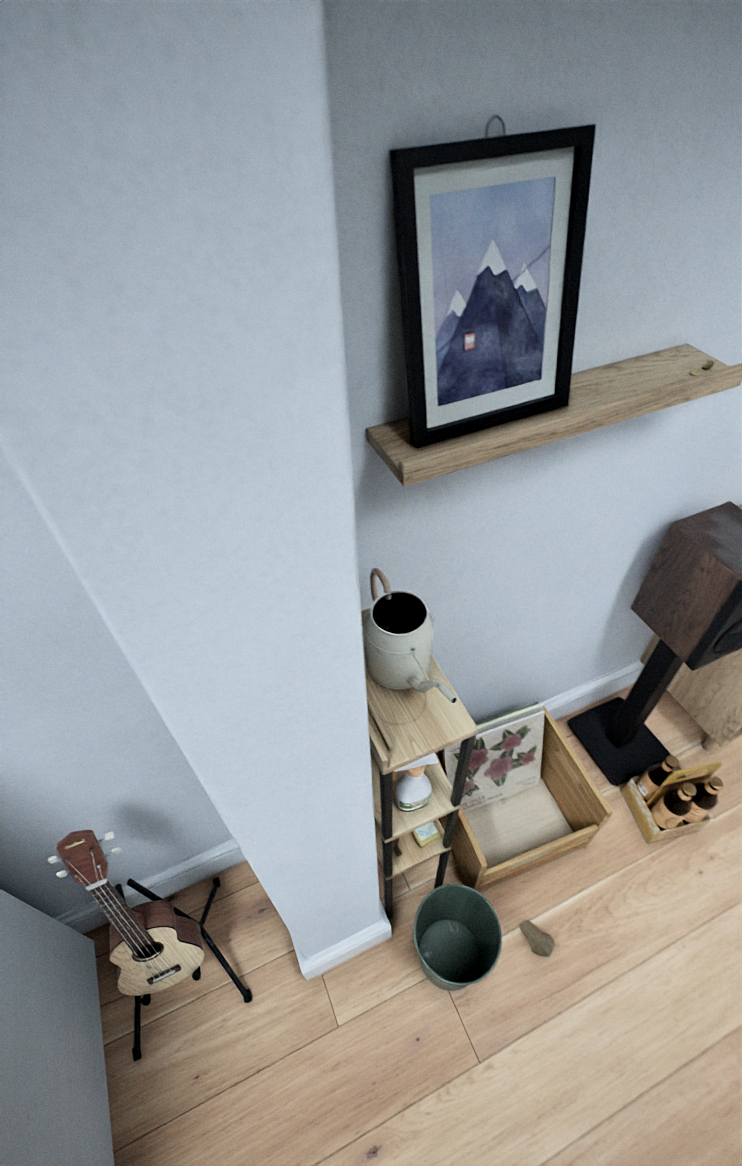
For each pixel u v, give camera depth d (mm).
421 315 674
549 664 1631
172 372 311
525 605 1344
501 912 1531
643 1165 1206
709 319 951
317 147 269
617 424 1036
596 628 1598
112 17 214
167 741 1121
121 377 302
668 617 1341
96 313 277
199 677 494
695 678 1690
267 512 403
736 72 685
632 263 810
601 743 1833
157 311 288
